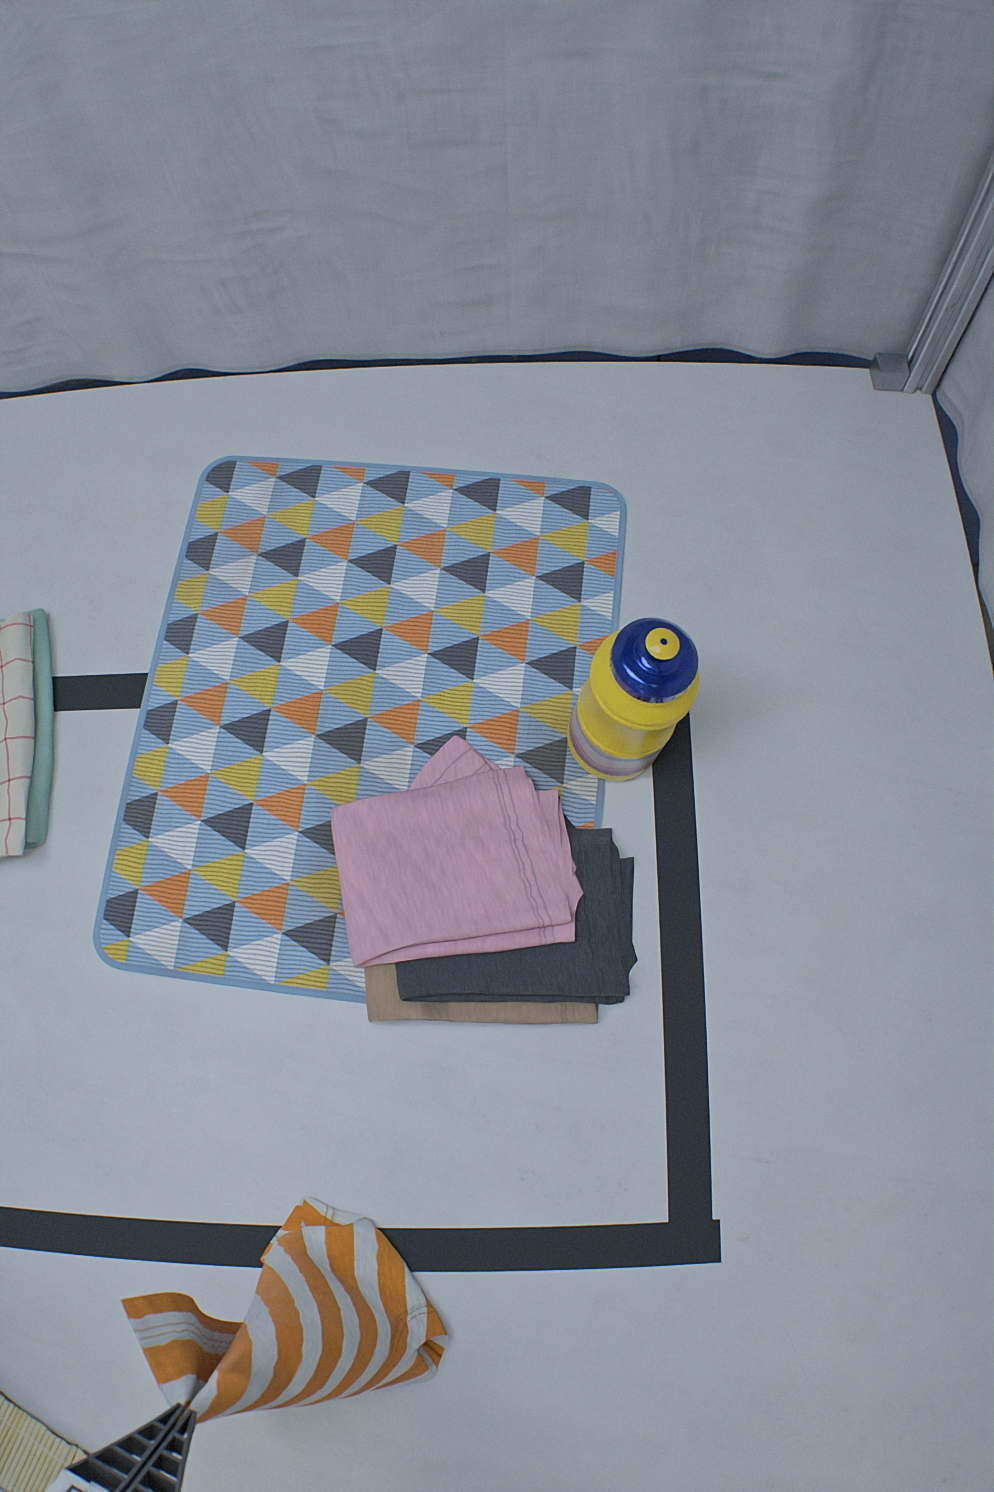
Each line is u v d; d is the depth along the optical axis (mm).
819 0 583
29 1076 756
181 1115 748
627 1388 686
